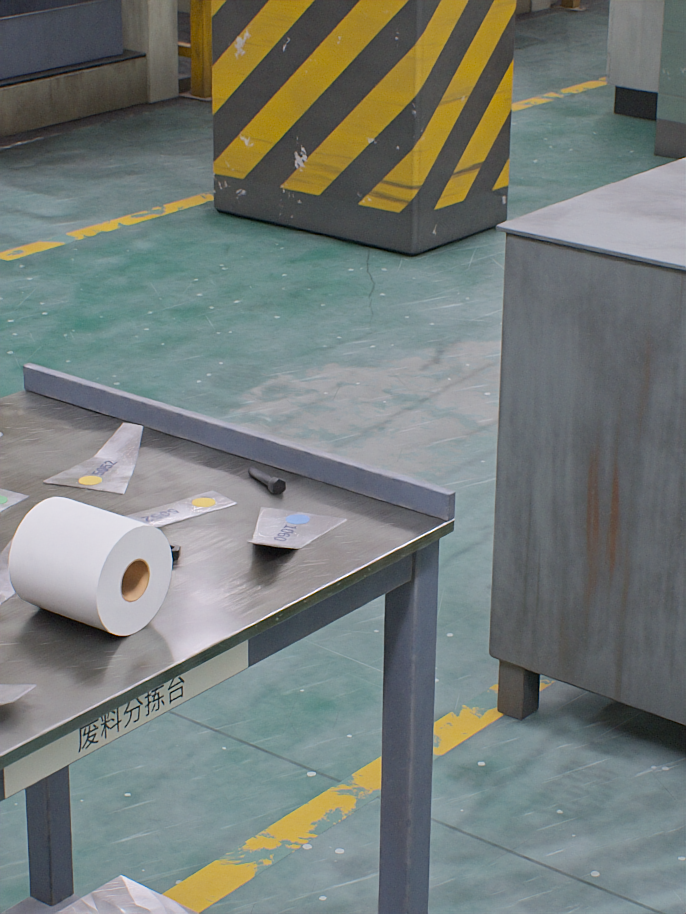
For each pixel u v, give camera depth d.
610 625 3.307
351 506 2.195
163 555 1.931
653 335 3.110
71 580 1.882
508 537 3.382
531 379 3.267
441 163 5.901
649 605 3.251
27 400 2.471
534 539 3.351
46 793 2.633
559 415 3.254
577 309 3.179
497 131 6.079
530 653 3.422
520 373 3.277
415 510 2.184
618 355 3.157
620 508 3.233
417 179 5.841
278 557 2.077
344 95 5.899
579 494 3.273
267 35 6.007
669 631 3.241
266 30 6.004
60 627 1.932
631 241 3.145
